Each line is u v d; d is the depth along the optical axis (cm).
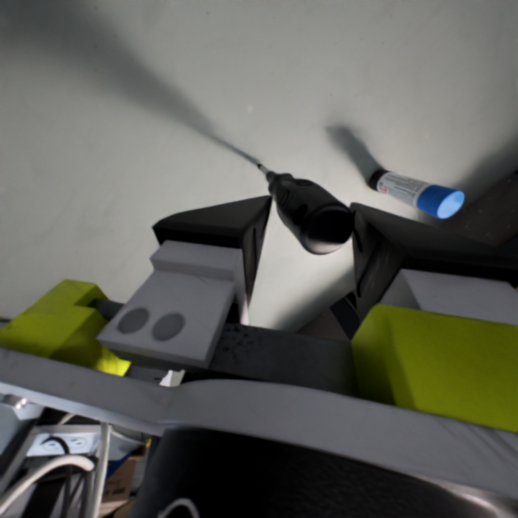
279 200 10.3
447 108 22.0
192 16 14.4
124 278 24.7
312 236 8.1
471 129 24.0
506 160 27.7
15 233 19.5
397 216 7.6
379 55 18.1
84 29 13.7
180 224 5.5
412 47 18.3
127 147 17.7
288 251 28.0
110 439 46.7
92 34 13.9
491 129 24.6
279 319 36.0
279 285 31.3
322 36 16.6
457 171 26.9
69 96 15.3
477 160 26.6
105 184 18.9
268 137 19.7
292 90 18.1
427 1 16.8
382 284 5.6
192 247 5.4
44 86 14.7
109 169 18.3
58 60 14.2
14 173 17.0
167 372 32.2
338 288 34.8
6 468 30.6
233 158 20.1
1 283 21.8
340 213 7.8
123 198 19.9
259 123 18.9
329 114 19.8
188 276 5.1
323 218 7.8
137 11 13.8
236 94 17.4
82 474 20.3
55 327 5.2
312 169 22.4
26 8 12.7
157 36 14.6
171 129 17.7
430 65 19.4
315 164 22.2
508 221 158.5
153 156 18.5
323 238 8.3
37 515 17.8
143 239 22.6
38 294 23.4
